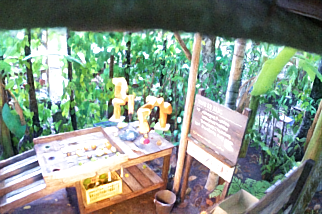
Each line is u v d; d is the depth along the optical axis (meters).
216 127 2.280
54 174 2.016
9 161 2.405
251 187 2.766
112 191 2.603
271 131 5.559
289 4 0.852
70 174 2.126
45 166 2.202
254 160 3.579
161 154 2.795
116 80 3.091
